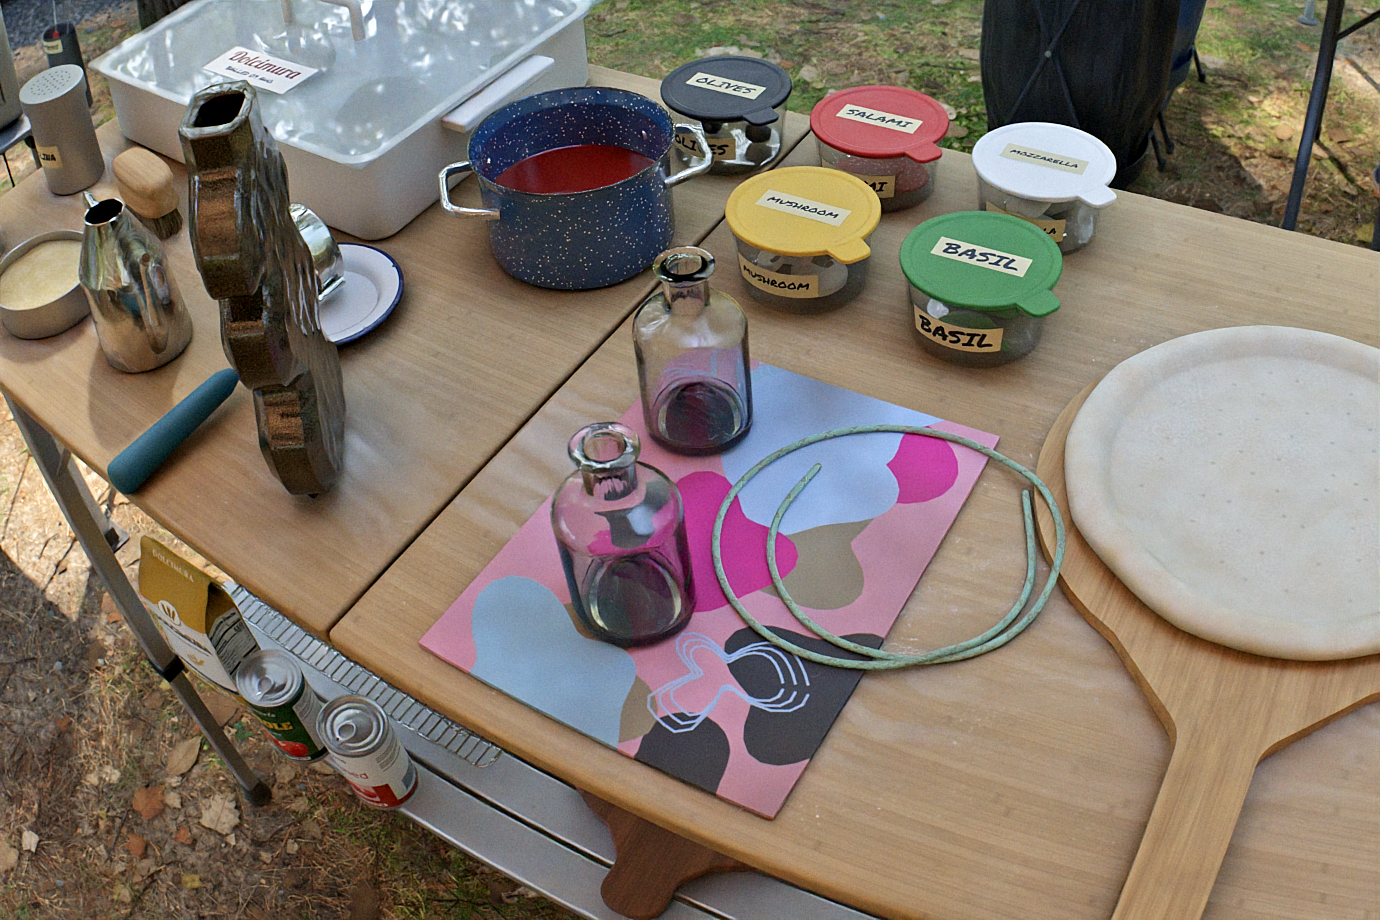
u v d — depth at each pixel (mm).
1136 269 891
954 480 704
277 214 616
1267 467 697
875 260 894
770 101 970
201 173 558
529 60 1000
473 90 942
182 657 1057
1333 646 566
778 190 865
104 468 652
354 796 1282
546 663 574
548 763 527
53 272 794
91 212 714
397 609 597
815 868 484
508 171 912
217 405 701
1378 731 541
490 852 965
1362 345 775
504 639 585
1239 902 461
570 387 765
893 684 581
